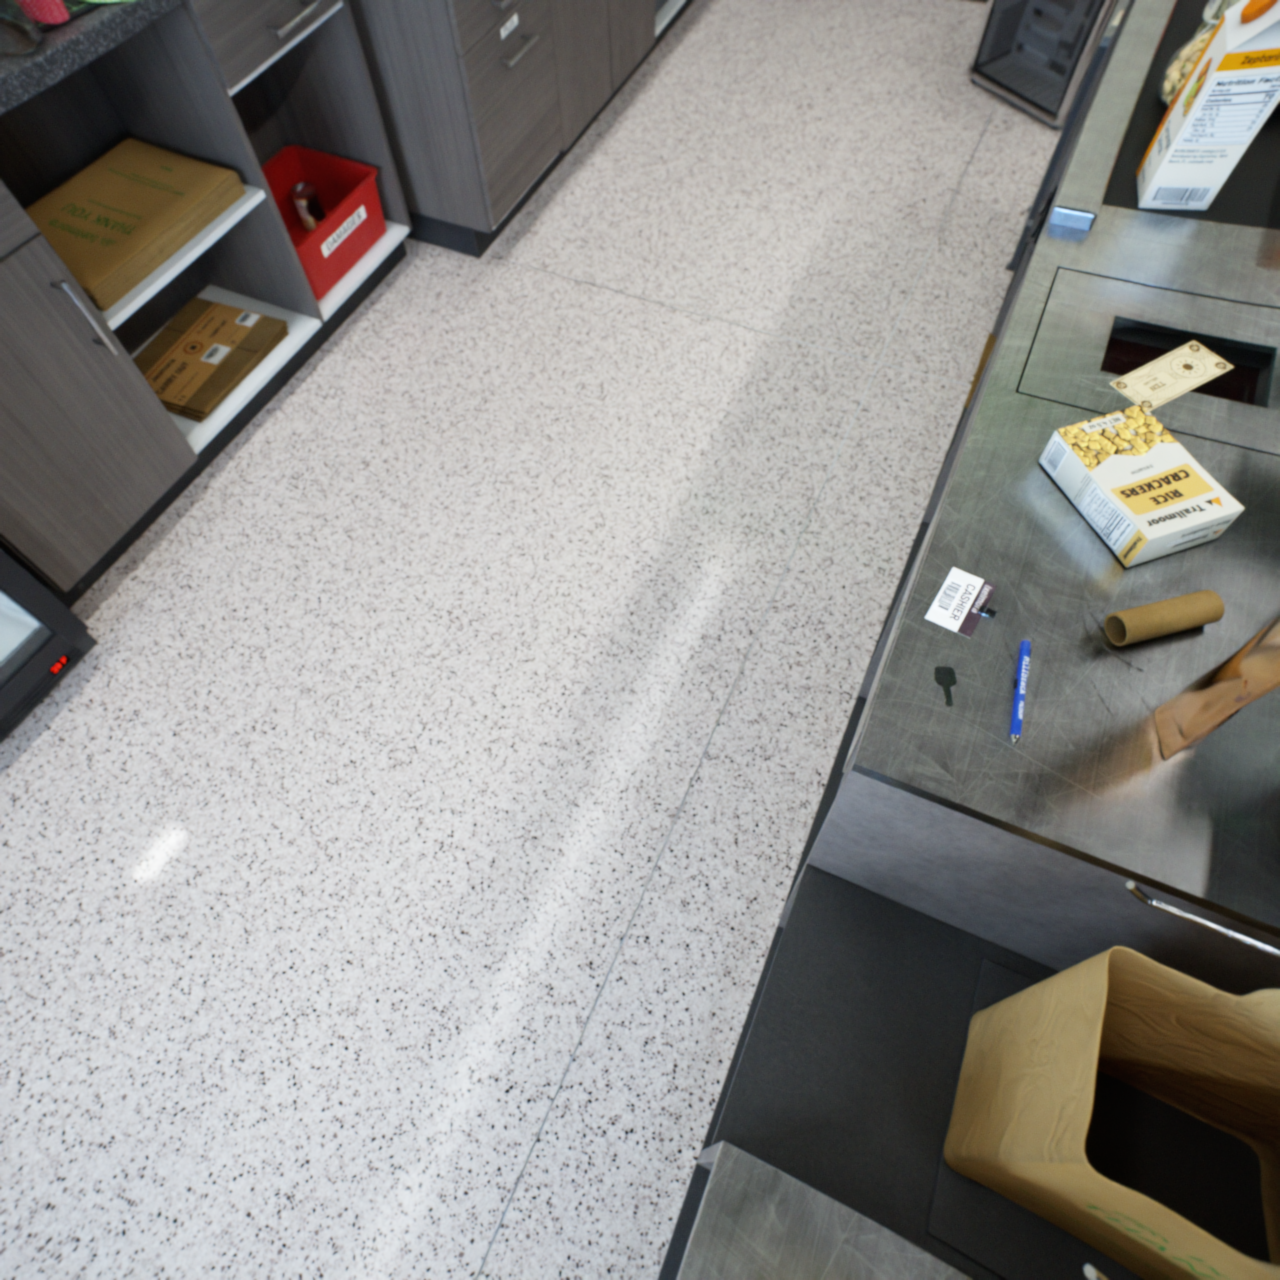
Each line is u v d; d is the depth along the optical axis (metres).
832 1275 0.785
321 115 2.482
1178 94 1.351
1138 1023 0.893
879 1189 1.018
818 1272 0.786
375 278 2.688
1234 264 1.318
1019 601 1.014
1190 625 0.965
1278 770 0.898
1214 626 0.990
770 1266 0.789
